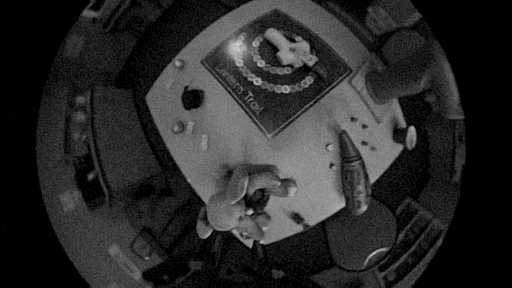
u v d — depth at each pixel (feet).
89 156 1.660
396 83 0.437
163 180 3.628
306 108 1.064
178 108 1.343
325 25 0.839
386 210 1.007
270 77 1.085
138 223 2.519
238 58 1.112
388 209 0.982
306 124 1.095
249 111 1.173
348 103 0.968
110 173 2.121
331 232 1.609
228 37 1.089
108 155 2.277
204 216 0.835
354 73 0.890
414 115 2.024
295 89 1.057
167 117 1.397
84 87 1.958
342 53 0.878
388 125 0.861
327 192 1.134
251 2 0.942
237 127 1.229
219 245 0.326
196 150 1.363
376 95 0.776
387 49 0.895
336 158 1.073
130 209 2.557
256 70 1.100
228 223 0.689
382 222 0.932
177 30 3.647
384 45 0.902
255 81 1.119
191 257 0.224
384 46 0.916
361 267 0.636
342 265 0.909
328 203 1.145
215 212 0.720
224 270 2.704
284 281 0.212
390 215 0.876
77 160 1.107
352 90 0.933
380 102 0.789
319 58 0.949
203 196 1.444
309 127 1.093
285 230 1.295
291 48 0.866
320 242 3.730
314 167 1.132
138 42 4.001
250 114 1.175
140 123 4.493
